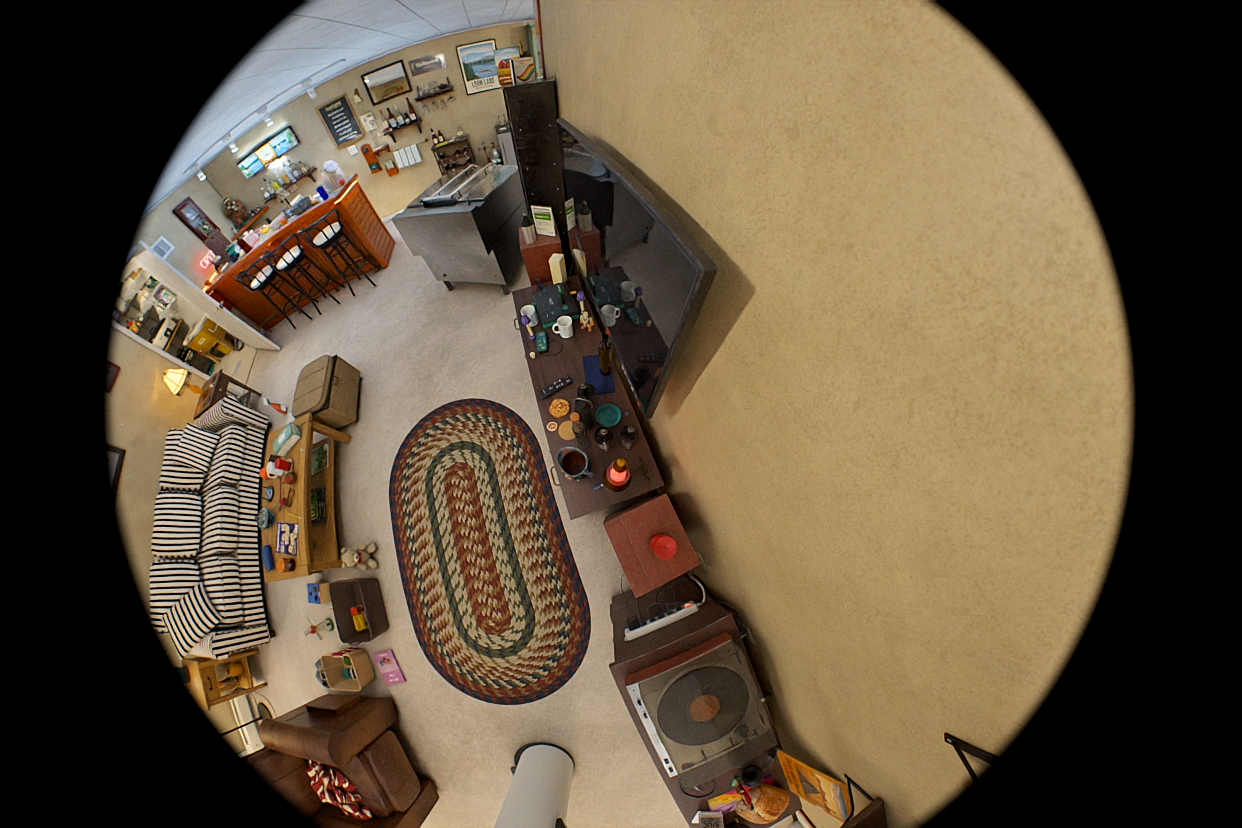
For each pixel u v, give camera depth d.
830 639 0.373
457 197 1.478
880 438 0.249
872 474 0.269
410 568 1.328
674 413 0.927
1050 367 0.066
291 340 1.995
